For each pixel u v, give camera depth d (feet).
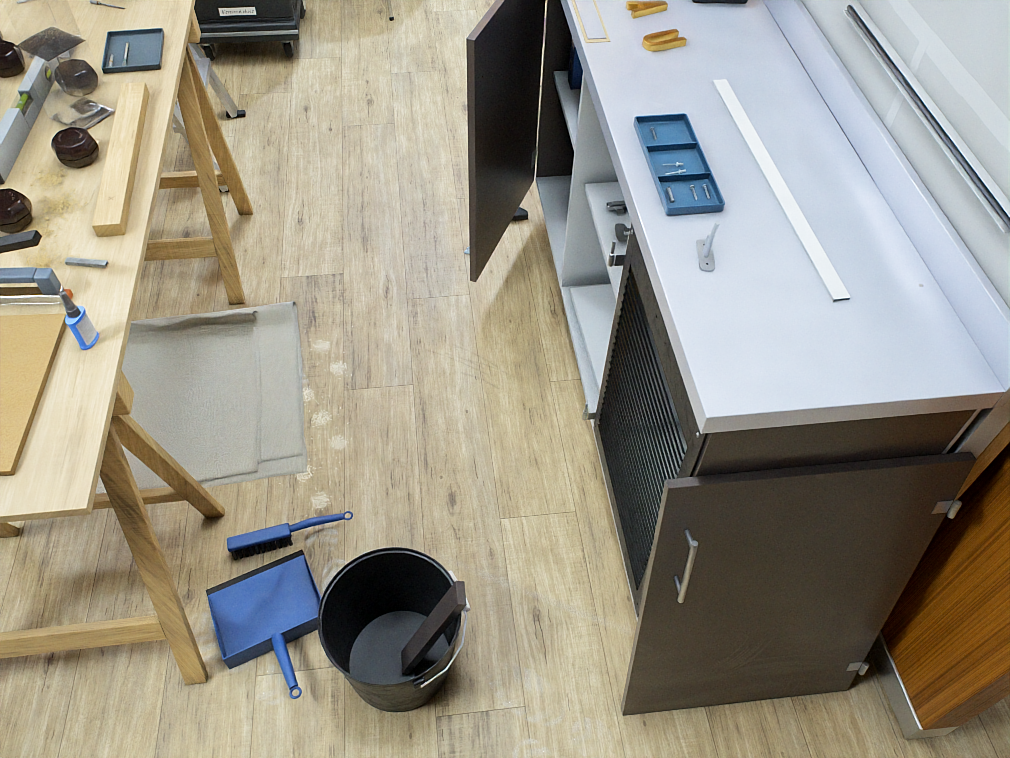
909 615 5.549
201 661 5.760
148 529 4.925
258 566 6.418
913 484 4.367
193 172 8.268
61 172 5.198
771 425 3.840
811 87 5.358
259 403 7.364
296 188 9.214
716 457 4.087
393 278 8.376
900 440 4.166
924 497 4.456
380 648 6.026
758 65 5.509
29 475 3.869
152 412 7.281
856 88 4.949
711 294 4.202
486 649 6.045
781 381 3.861
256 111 10.087
